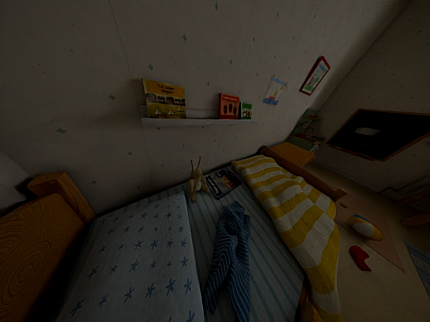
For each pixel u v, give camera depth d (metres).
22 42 0.285
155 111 0.427
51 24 0.289
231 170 0.986
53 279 0.387
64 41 0.303
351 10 0.965
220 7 0.437
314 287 0.472
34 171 0.389
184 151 0.683
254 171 0.919
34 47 0.292
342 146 1.918
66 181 0.408
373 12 1.189
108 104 0.387
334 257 0.552
